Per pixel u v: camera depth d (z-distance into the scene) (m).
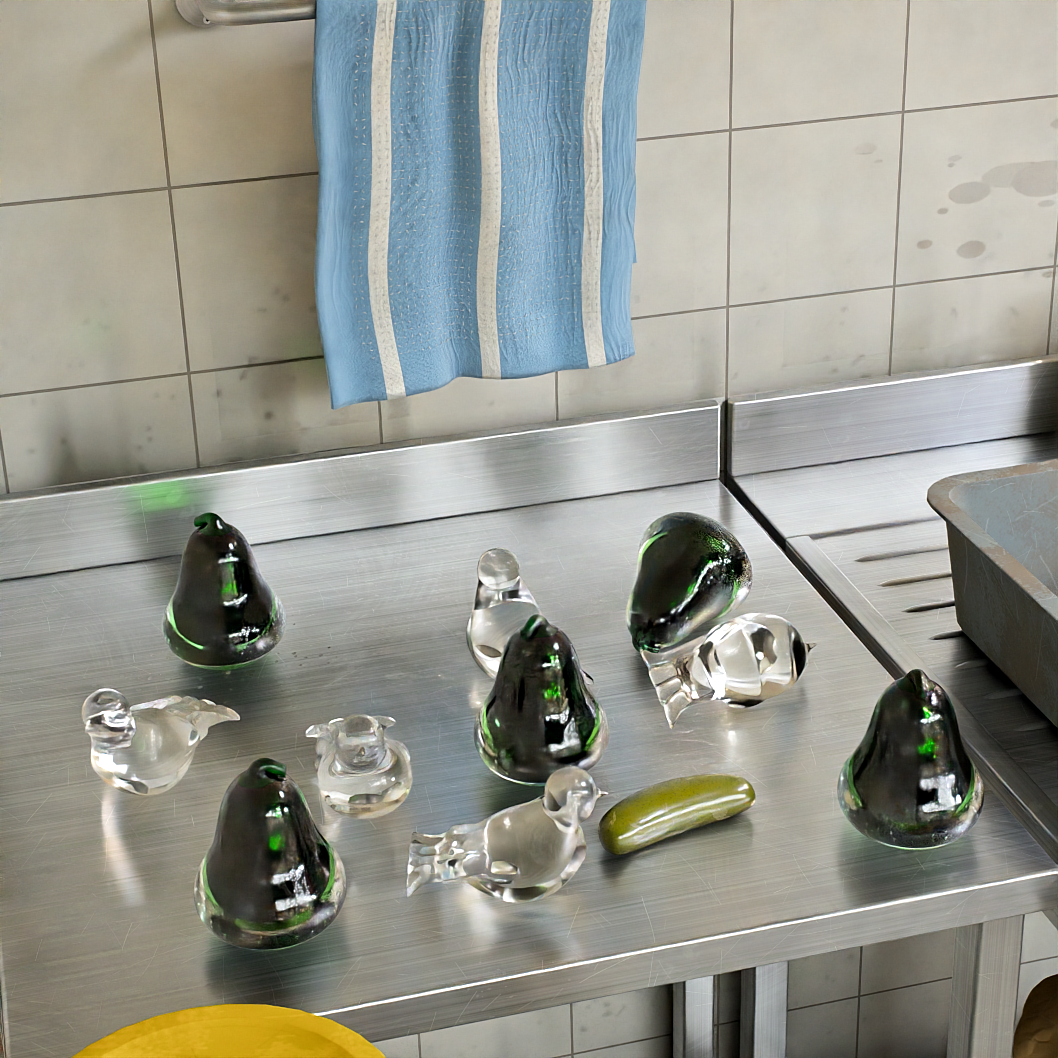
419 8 1.506
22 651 1.576
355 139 1.538
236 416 1.692
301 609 1.623
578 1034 2.051
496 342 1.628
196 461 1.699
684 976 1.245
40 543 1.676
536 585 1.647
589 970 1.225
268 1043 0.691
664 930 1.245
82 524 1.678
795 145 1.722
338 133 1.533
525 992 1.219
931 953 2.128
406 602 1.628
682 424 1.784
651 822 1.308
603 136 1.583
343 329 1.597
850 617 1.596
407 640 1.573
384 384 1.615
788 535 1.714
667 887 1.283
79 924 1.267
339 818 1.361
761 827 1.338
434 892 1.286
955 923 1.284
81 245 1.602
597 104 1.571
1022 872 1.287
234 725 1.470
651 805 1.314
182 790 1.397
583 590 1.638
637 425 1.773
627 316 1.656
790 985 2.096
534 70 1.554
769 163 1.723
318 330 1.680
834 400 1.813
